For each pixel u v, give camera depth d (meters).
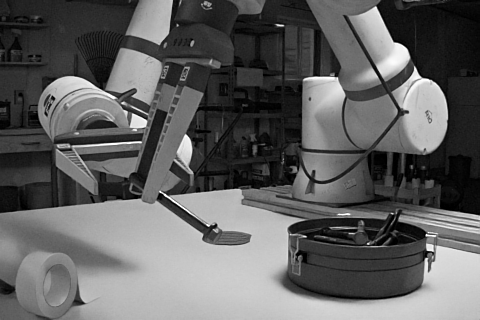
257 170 5.652
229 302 0.737
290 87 5.981
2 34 3.989
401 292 0.759
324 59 6.599
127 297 0.744
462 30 8.658
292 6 5.911
